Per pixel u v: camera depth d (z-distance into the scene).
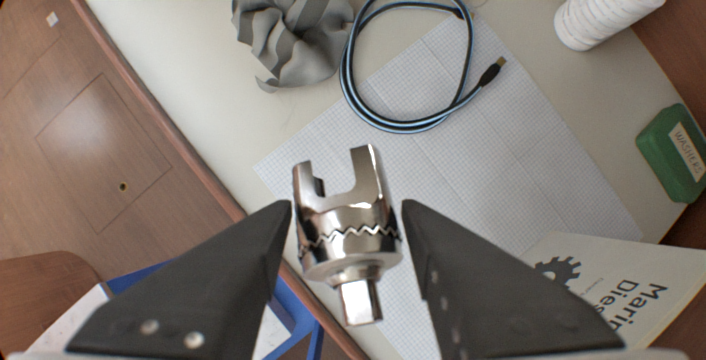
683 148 0.376
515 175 0.397
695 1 0.306
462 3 0.385
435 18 0.405
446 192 0.392
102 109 1.227
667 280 0.204
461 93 0.392
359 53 0.398
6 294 0.764
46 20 1.237
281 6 0.369
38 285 0.901
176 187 1.222
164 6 0.392
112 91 1.233
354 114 0.393
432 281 0.097
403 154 0.392
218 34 0.393
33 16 1.235
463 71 0.395
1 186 1.187
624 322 0.201
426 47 0.401
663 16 0.362
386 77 0.397
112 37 0.387
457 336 0.073
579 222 0.397
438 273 0.091
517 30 0.409
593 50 0.412
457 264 0.091
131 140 1.225
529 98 0.403
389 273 0.383
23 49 1.225
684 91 0.403
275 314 0.971
